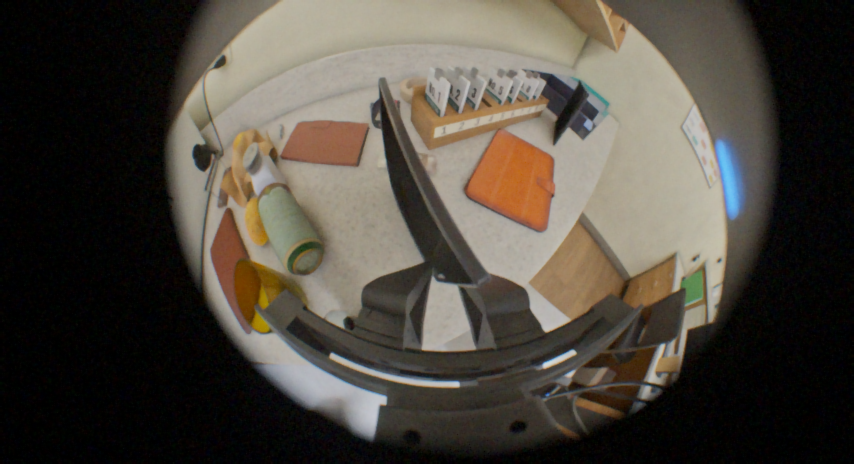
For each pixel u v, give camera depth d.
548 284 0.858
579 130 0.470
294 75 0.187
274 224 0.058
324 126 0.226
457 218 0.211
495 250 0.191
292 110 0.228
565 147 0.406
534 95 0.409
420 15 0.333
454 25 0.410
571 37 0.773
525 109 0.384
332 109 0.273
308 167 0.176
